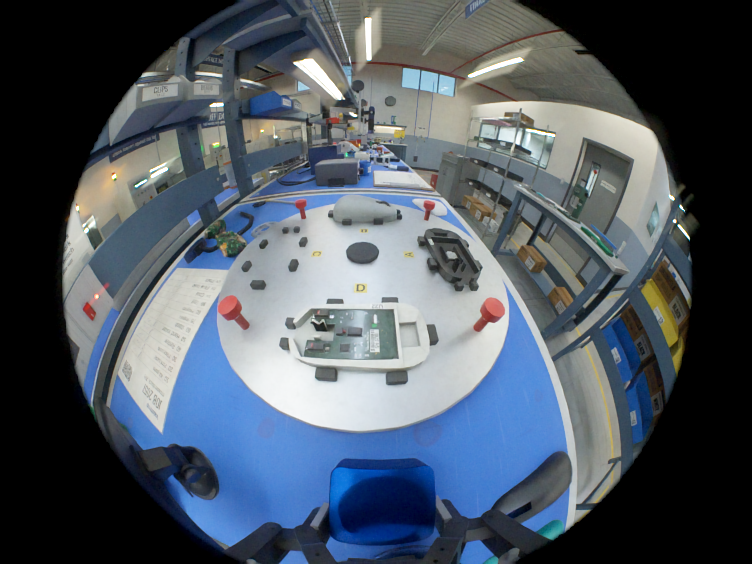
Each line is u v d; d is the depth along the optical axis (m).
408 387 0.121
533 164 2.254
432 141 4.684
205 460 0.058
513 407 0.123
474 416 0.123
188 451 0.052
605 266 0.495
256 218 0.392
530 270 1.460
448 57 2.313
